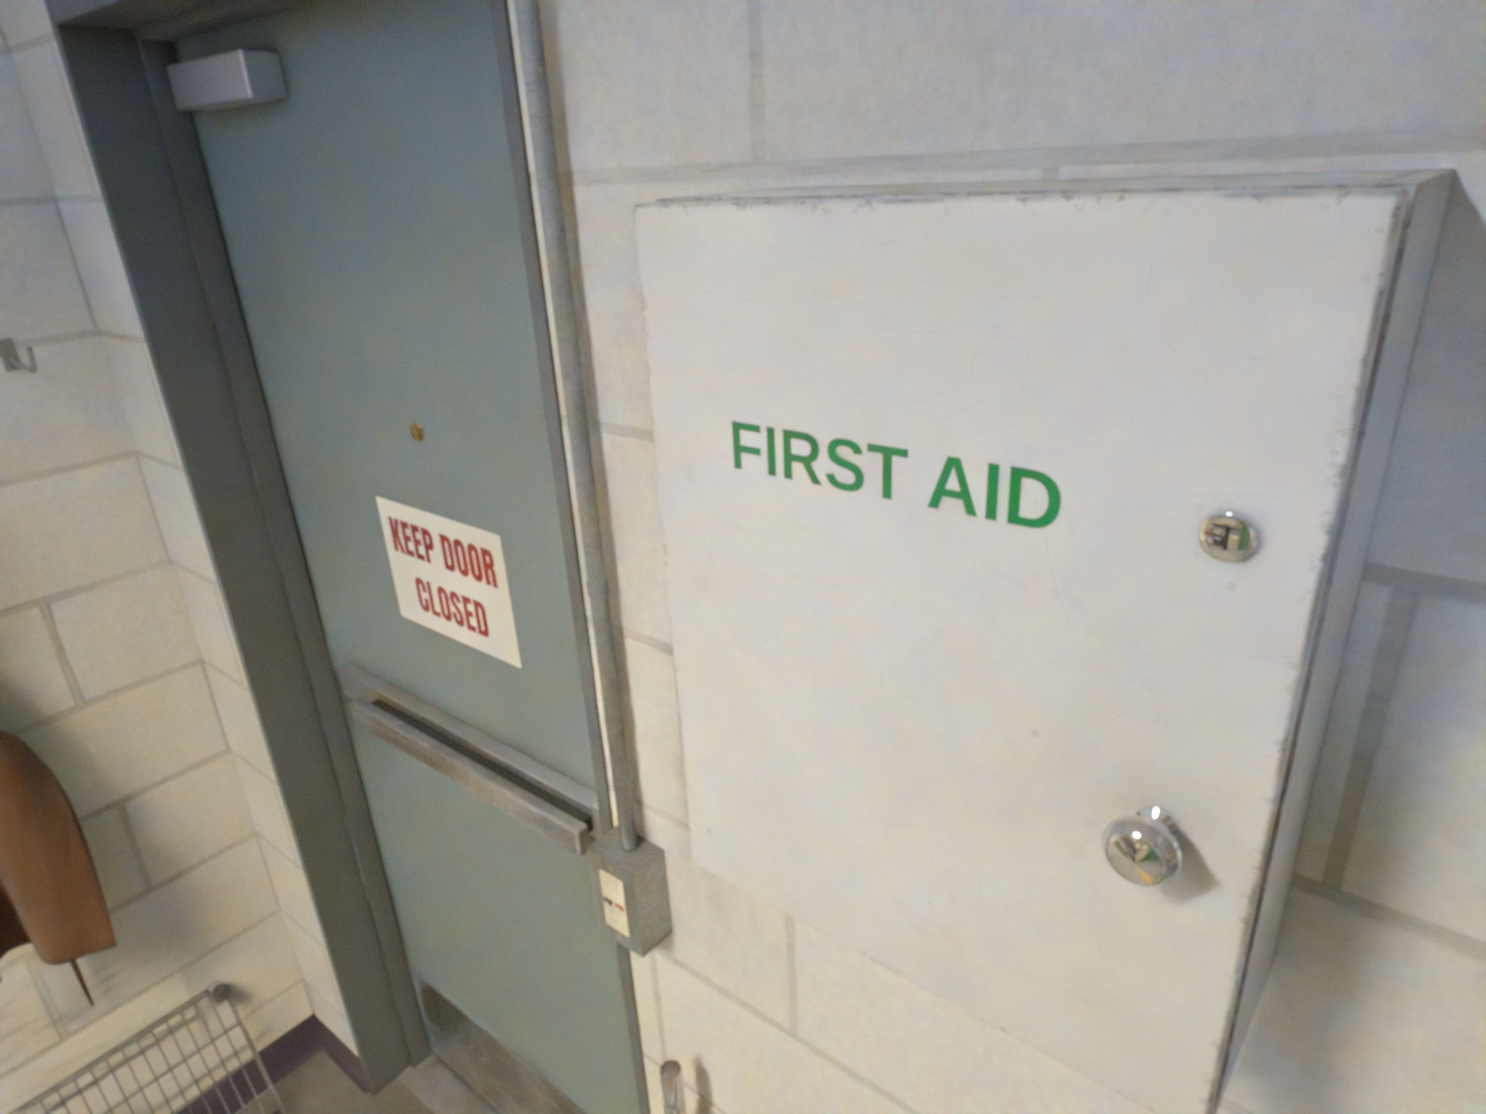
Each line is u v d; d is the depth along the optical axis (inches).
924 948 22.35
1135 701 16.74
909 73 21.52
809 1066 37.57
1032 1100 30.24
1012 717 18.52
